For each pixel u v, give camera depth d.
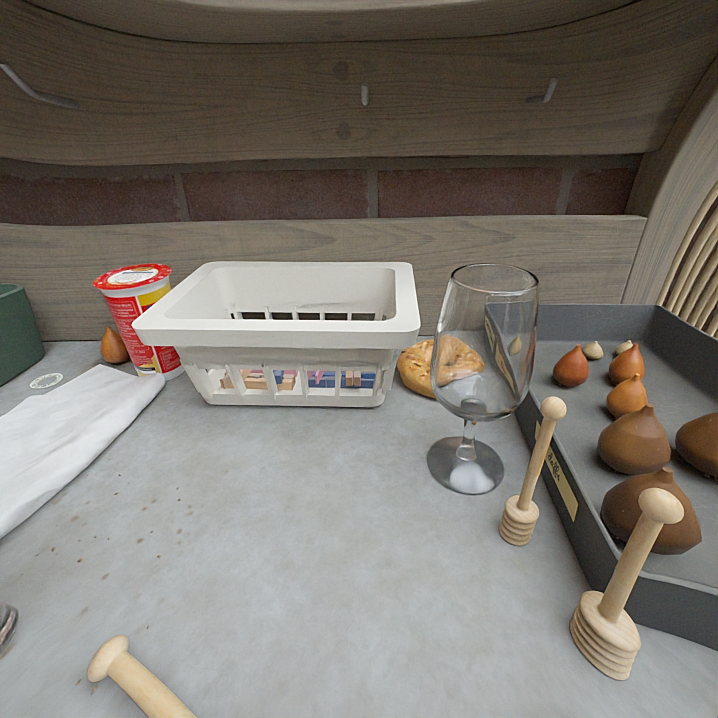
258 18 0.283
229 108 0.388
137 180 0.453
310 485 0.296
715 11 0.365
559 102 0.383
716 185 0.439
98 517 0.275
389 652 0.202
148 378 0.396
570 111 0.386
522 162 0.443
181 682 0.196
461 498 0.284
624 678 0.197
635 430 0.273
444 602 0.222
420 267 0.448
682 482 0.288
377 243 0.435
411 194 0.459
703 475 0.294
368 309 0.436
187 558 0.248
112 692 0.199
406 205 0.465
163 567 0.243
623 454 0.277
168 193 0.460
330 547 0.254
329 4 0.267
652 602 0.197
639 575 0.186
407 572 0.238
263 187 0.457
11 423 0.361
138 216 0.473
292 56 0.366
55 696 0.203
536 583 0.230
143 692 0.187
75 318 0.485
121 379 0.420
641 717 0.192
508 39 0.359
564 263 0.445
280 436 0.342
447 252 0.439
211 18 0.289
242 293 0.438
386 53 0.364
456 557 0.246
